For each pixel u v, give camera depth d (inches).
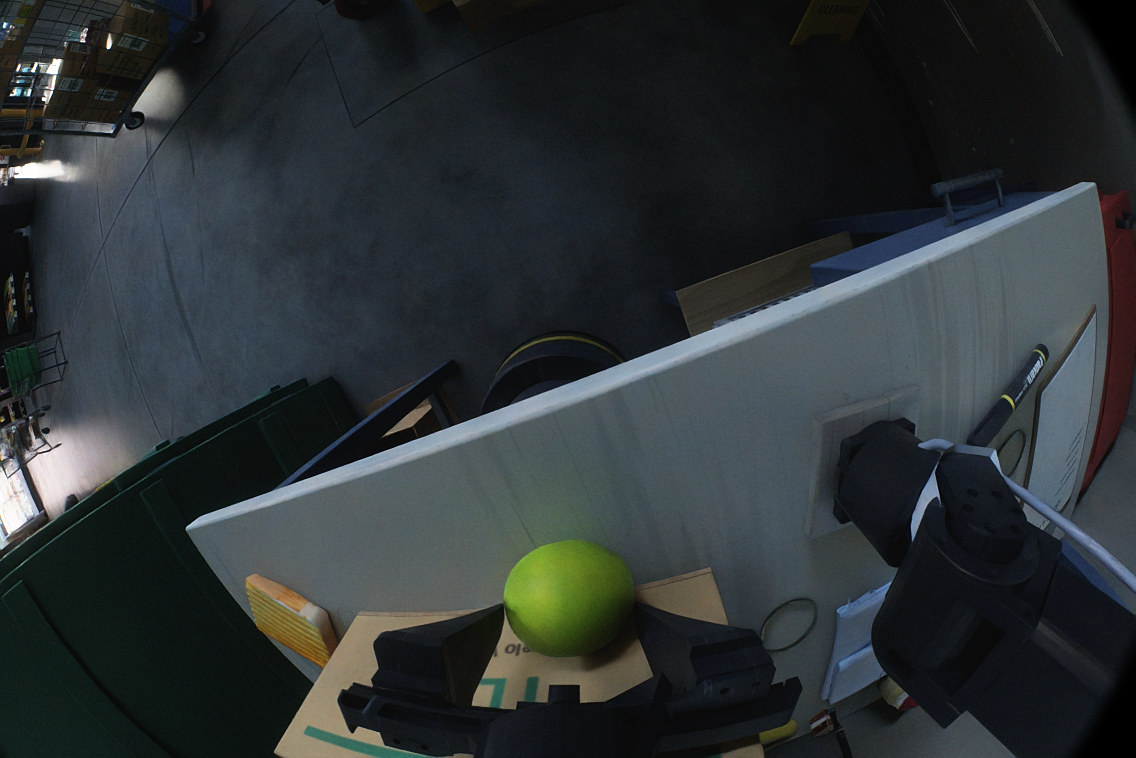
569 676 6.66
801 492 7.43
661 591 8.15
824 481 6.85
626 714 3.69
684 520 7.97
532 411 7.76
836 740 10.02
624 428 7.51
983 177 6.19
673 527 8.06
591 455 7.77
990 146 14.02
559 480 8.04
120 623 11.37
